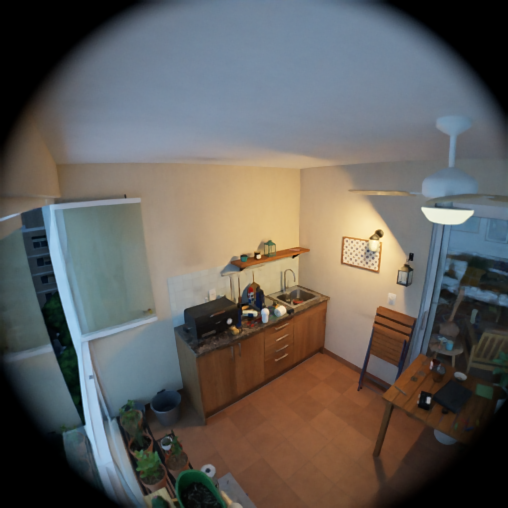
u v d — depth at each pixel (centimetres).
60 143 106.1
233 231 284.7
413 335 248.2
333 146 157.0
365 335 296.2
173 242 243.8
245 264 276.7
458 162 189.9
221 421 248.1
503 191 167.1
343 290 311.1
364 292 287.7
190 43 40.3
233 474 193.2
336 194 294.2
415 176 220.9
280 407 265.4
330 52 44.5
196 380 232.2
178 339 254.5
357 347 308.5
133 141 121.4
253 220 299.3
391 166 237.0
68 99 57.5
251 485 183.8
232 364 249.3
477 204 184.8
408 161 223.1
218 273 282.3
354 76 55.0
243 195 283.6
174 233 242.6
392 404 177.6
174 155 180.0
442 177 84.4
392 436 220.3
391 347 253.5
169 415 234.8
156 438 225.3
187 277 259.6
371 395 274.7
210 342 234.6
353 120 94.7
